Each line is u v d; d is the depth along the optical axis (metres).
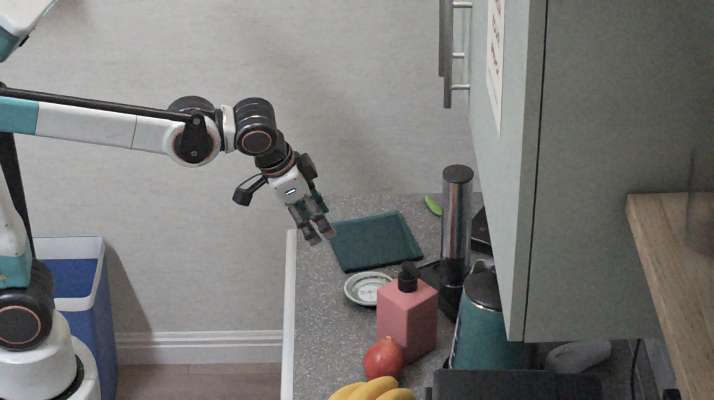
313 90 3.240
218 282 3.587
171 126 2.113
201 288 3.602
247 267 3.553
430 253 2.582
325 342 2.389
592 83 1.341
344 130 3.298
